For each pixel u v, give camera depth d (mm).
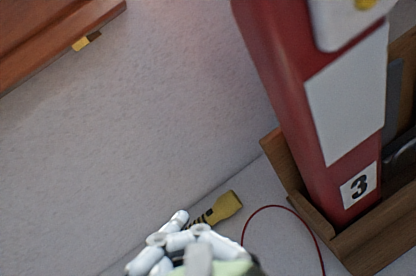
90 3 153
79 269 487
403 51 251
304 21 112
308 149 183
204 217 434
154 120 374
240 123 449
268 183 455
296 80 134
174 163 437
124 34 294
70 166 359
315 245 334
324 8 98
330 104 150
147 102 353
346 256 296
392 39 492
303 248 339
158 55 323
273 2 104
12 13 142
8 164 323
